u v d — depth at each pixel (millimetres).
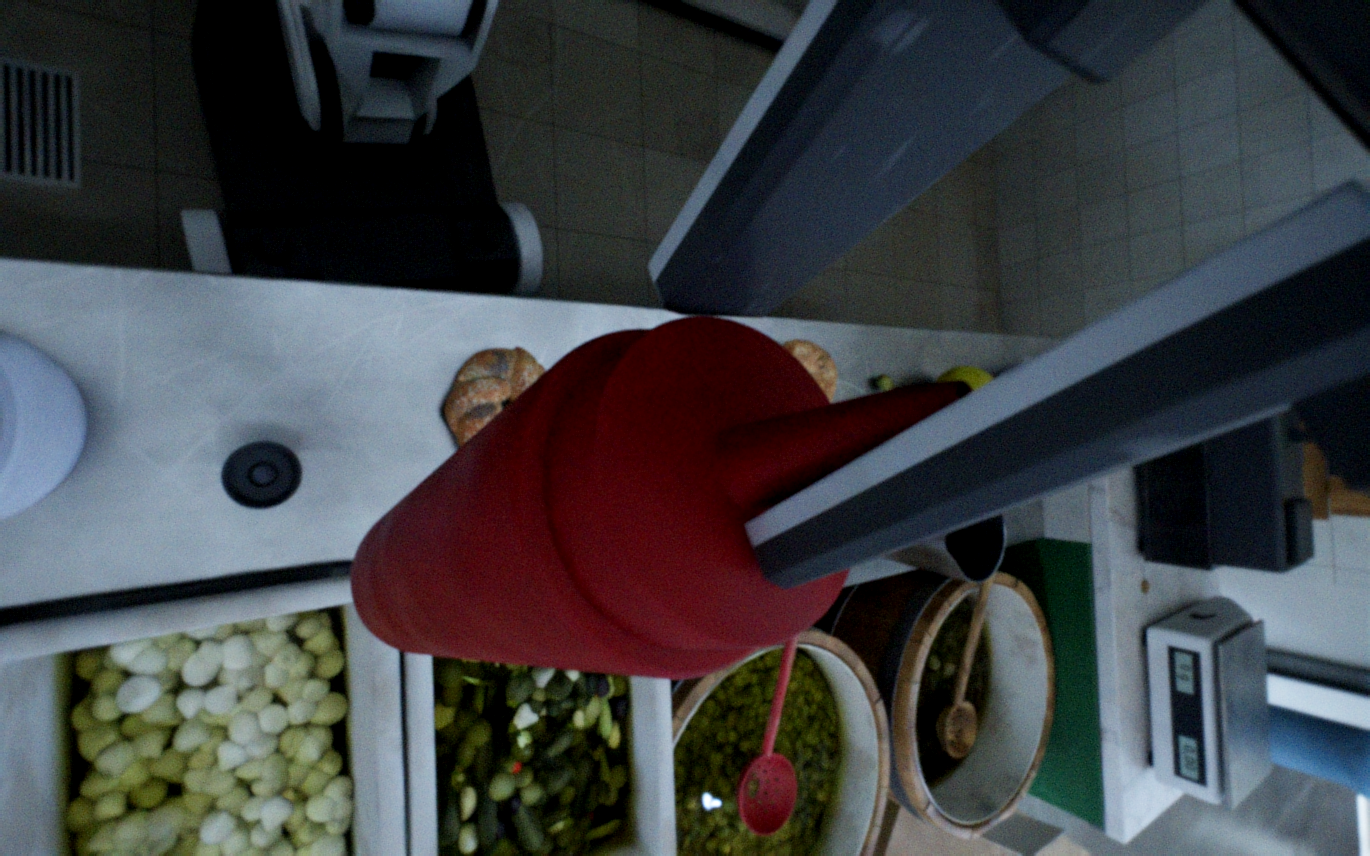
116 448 377
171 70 1119
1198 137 1975
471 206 1218
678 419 81
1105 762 1061
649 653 86
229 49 1024
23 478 299
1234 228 1907
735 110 1814
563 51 1529
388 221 1124
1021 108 70
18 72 1020
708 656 91
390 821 414
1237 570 1919
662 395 81
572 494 77
